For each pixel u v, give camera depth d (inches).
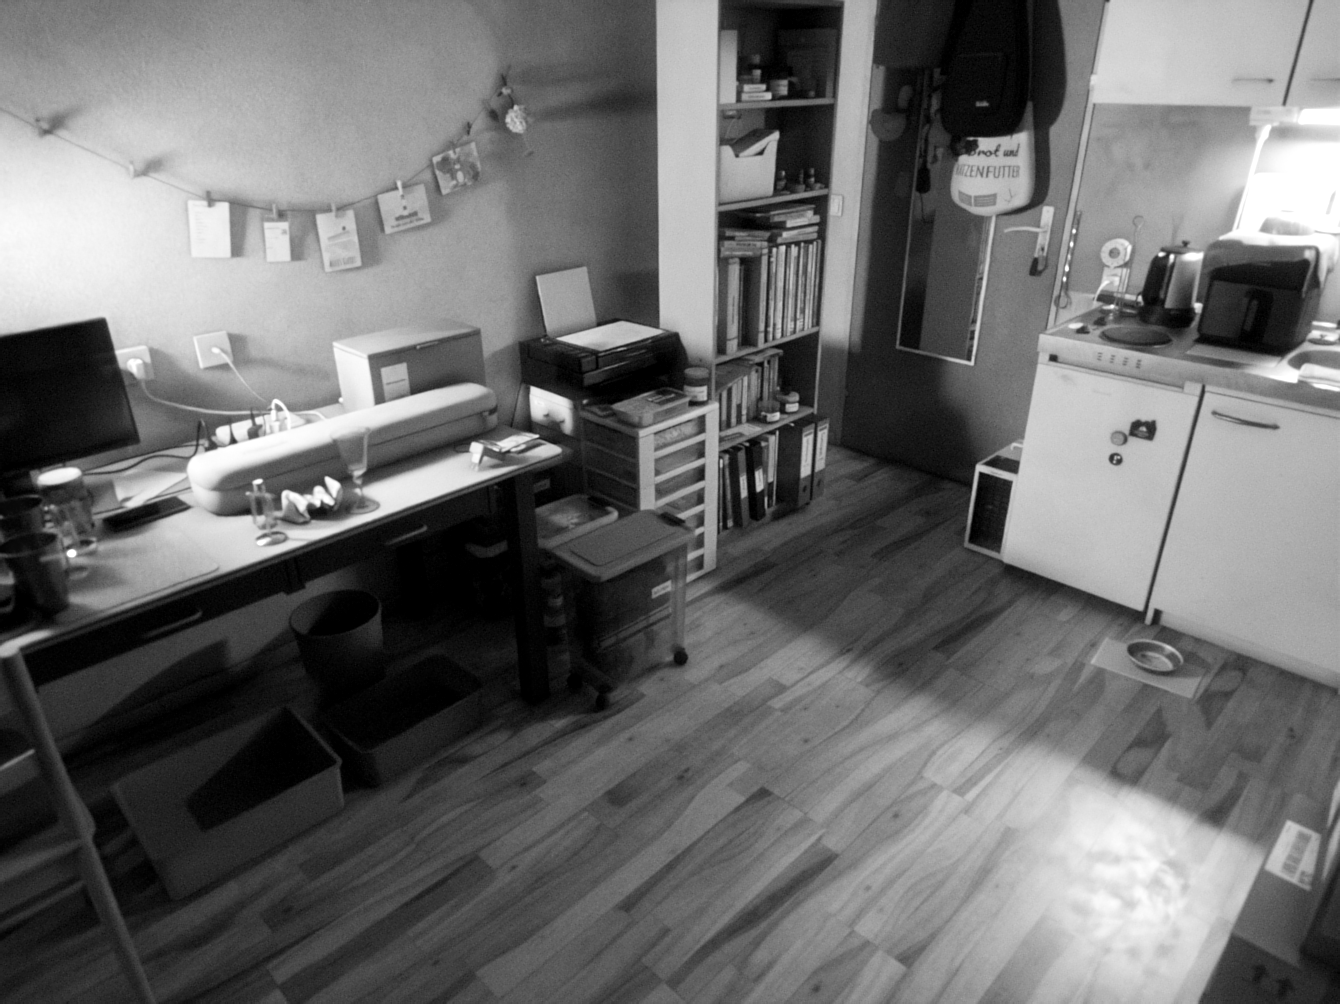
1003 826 81.80
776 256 117.89
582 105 112.10
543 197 112.10
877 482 149.11
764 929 72.29
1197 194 111.82
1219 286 100.75
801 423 132.83
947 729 93.76
